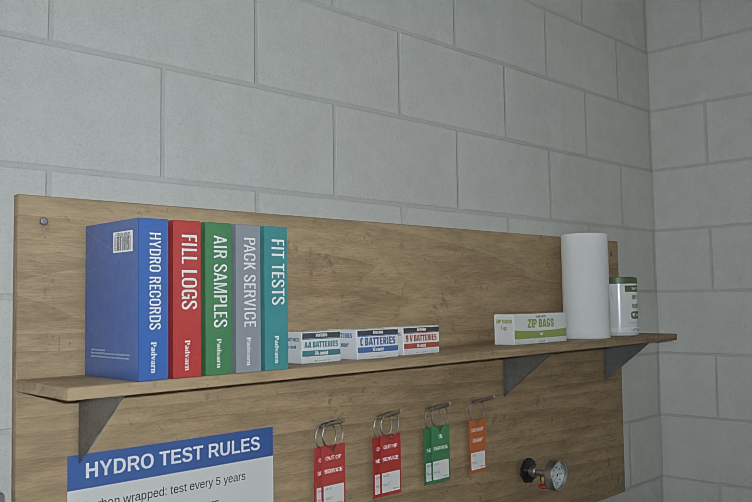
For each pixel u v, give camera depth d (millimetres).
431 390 1863
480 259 2017
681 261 2656
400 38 1886
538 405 2158
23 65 1265
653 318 2684
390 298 1786
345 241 1701
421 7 1944
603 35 2555
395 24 1876
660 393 2691
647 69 2755
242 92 1560
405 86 1888
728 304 2542
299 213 1643
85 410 1260
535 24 2286
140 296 1167
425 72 1941
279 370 1336
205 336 1240
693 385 2613
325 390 1639
